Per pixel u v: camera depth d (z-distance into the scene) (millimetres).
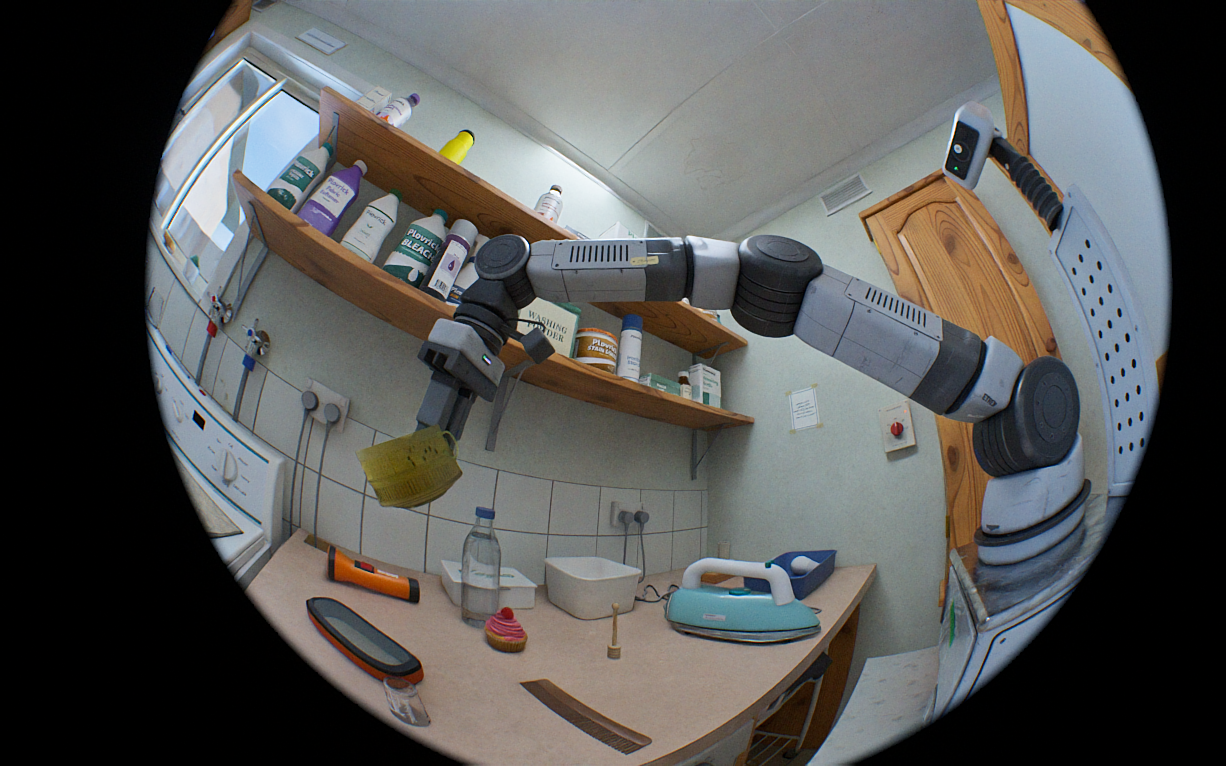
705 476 1079
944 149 839
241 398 176
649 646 280
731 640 289
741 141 1182
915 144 958
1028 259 493
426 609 215
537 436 725
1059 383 111
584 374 665
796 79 930
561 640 266
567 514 667
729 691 143
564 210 1125
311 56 392
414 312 489
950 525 353
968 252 591
